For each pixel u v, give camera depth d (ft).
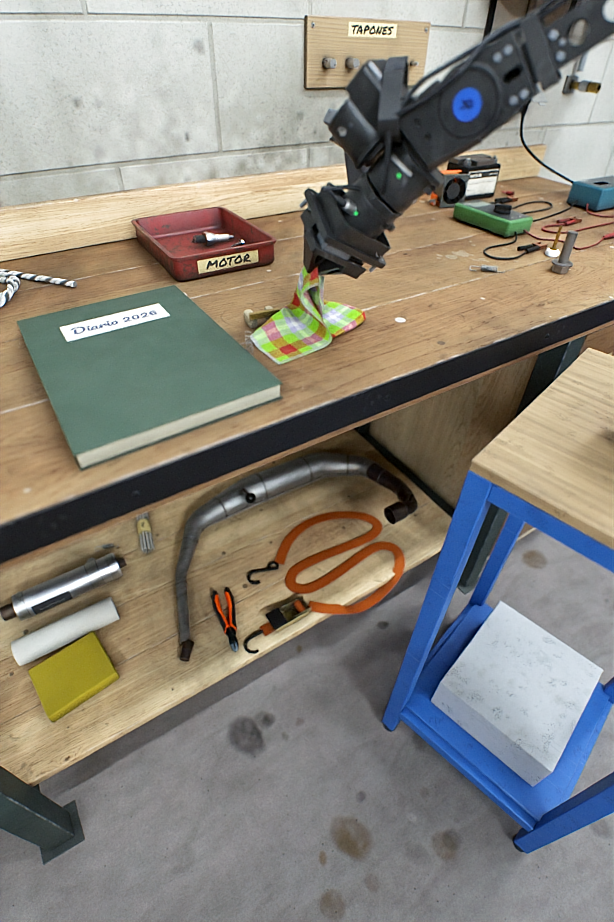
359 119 1.454
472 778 2.959
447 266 2.687
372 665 3.907
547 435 1.835
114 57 2.414
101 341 1.843
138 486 1.432
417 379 1.884
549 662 3.109
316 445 4.931
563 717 2.854
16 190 2.521
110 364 1.721
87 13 2.257
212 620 3.468
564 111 4.318
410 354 1.949
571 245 2.552
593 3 1.114
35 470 1.407
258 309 2.227
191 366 1.720
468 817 3.141
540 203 3.778
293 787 3.256
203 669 3.201
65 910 2.743
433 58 3.348
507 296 2.402
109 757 3.362
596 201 3.575
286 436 1.662
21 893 2.791
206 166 2.972
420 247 2.928
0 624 3.399
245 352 1.800
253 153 3.079
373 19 2.943
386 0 2.951
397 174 1.503
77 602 3.548
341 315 2.125
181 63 2.585
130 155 2.715
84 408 1.523
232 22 2.596
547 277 2.607
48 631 3.190
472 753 2.998
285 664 3.899
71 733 2.883
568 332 2.342
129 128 2.635
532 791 2.844
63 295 2.311
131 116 2.607
